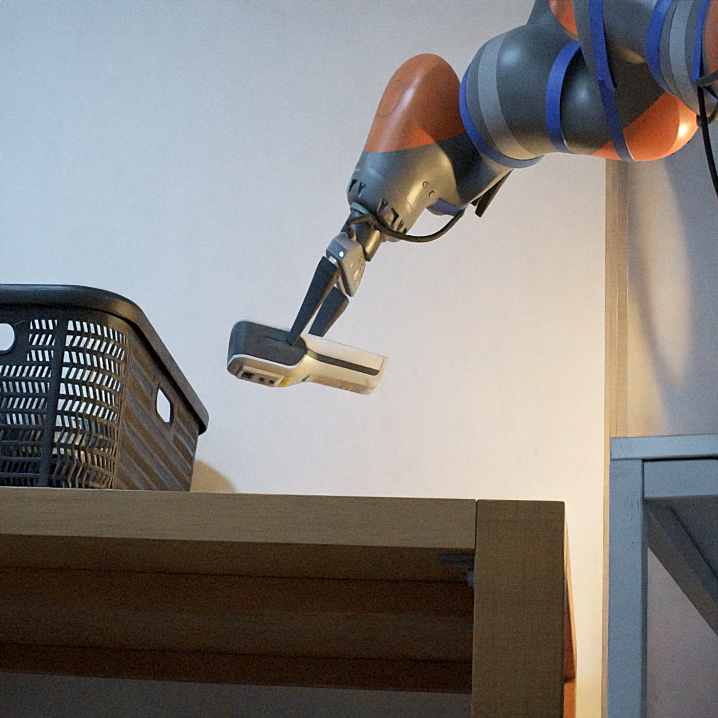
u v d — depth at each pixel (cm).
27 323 212.7
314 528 168.4
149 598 185.7
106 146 283.6
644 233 275.7
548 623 163.1
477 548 165.7
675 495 145.0
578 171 271.1
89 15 289.4
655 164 278.0
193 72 284.3
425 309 269.7
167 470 242.1
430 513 167.1
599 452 260.9
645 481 146.2
